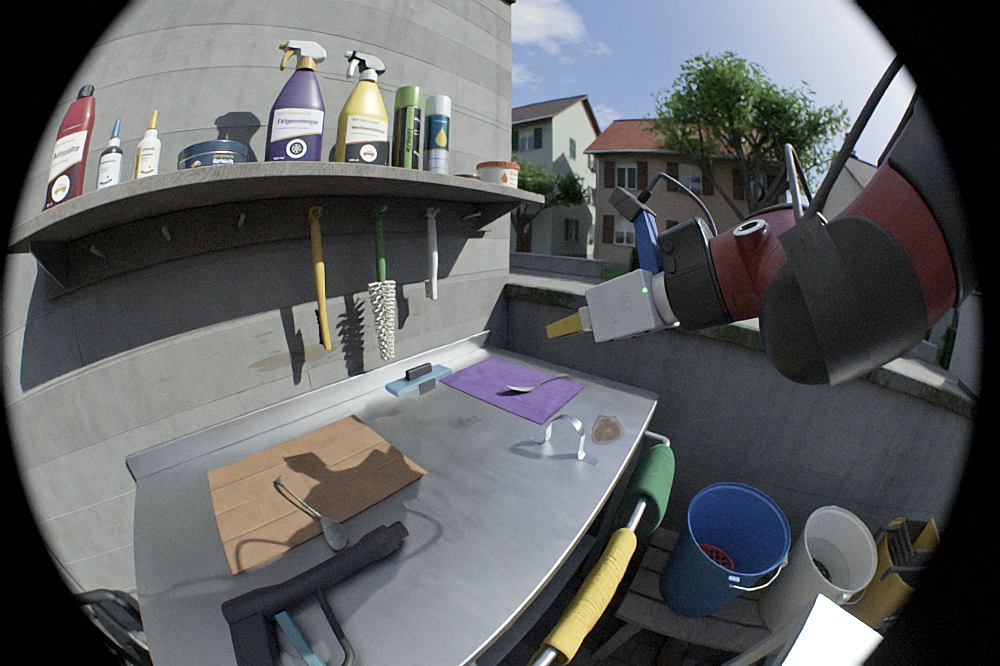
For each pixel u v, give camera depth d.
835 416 0.439
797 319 0.098
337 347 0.626
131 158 0.179
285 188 0.371
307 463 0.427
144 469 0.264
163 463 0.303
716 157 8.558
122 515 0.201
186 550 0.192
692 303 0.237
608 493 0.408
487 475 0.449
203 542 0.220
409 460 0.469
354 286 0.631
